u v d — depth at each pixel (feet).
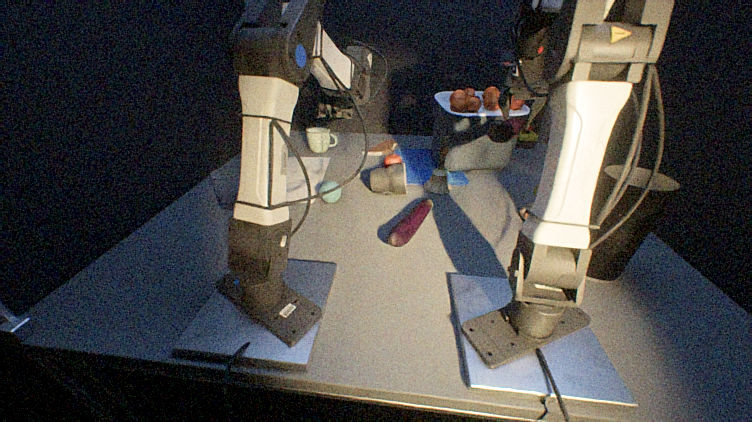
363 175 3.040
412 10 3.374
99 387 1.881
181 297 1.659
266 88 1.190
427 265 1.891
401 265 1.890
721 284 1.723
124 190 2.098
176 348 1.340
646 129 2.325
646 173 1.638
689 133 1.976
